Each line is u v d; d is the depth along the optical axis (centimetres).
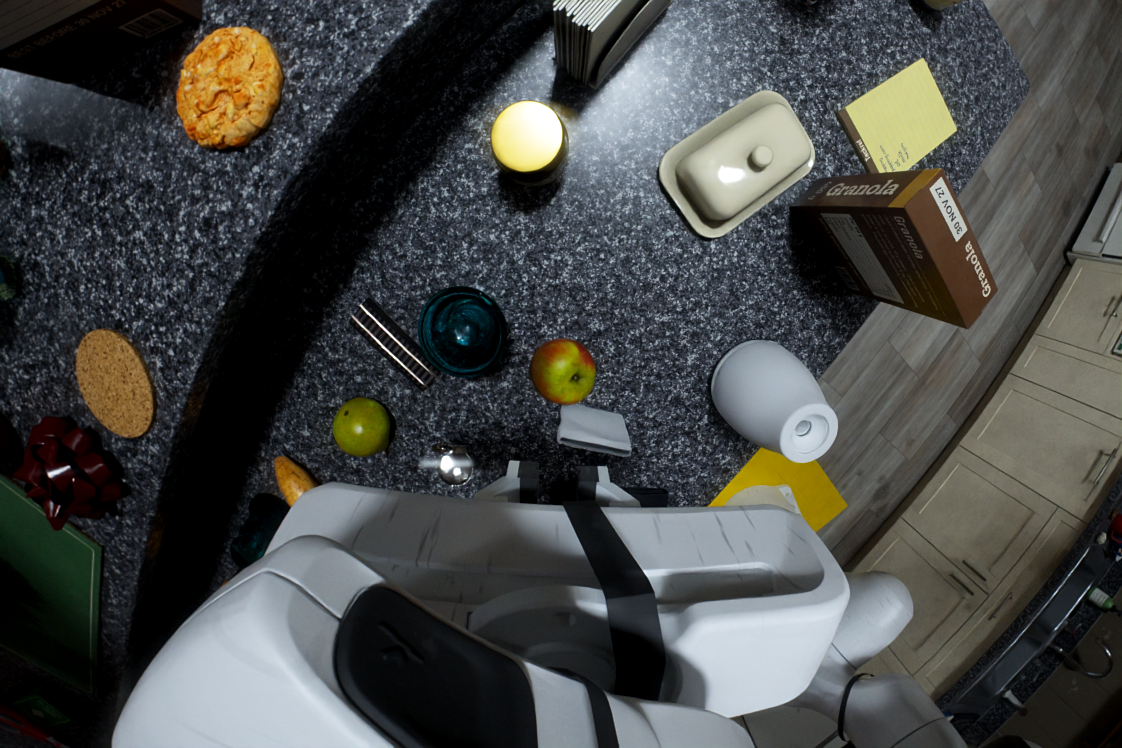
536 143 35.3
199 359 22.1
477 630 9.1
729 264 55.4
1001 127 65.1
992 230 188.4
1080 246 197.6
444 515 13.2
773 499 81.2
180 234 19.9
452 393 48.1
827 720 146.4
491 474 51.6
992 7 163.5
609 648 10.4
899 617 50.9
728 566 14.3
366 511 11.9
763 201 53.4
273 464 41.3
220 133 18.7
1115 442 137.5
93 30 11.1
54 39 9.5
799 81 52.8
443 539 12.1
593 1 30.1
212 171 20.1
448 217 44.0
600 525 14.3
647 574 13.3
